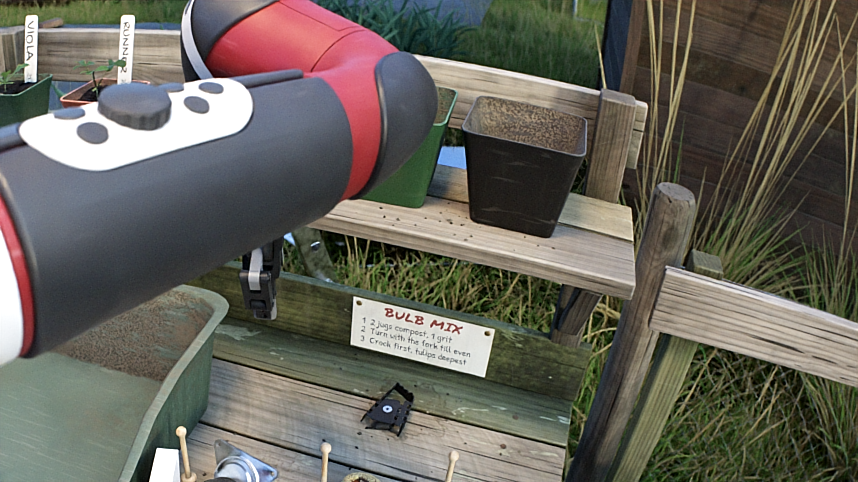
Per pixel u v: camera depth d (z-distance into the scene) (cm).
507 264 72.6
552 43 520.6
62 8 711.1
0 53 103.9
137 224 26.9
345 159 35.2
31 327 25.6
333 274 256.0
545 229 73.5
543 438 96.5
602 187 82.1
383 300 105.1
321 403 102.6
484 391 104.3
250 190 30.8
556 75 470.6
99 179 25.8
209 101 30.1
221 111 30.1
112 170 26.2
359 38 41.3
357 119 35.8
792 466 190.6
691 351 87.6
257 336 114.5
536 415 100.1
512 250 72.3
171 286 31.1
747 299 77.8
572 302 79.4
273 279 67.1
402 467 93.0
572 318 86.0
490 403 102.3
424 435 97.5
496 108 78.6
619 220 78.6
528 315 255.0
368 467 93.1
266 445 96.1
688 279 80.2
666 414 94.8
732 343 82.0
